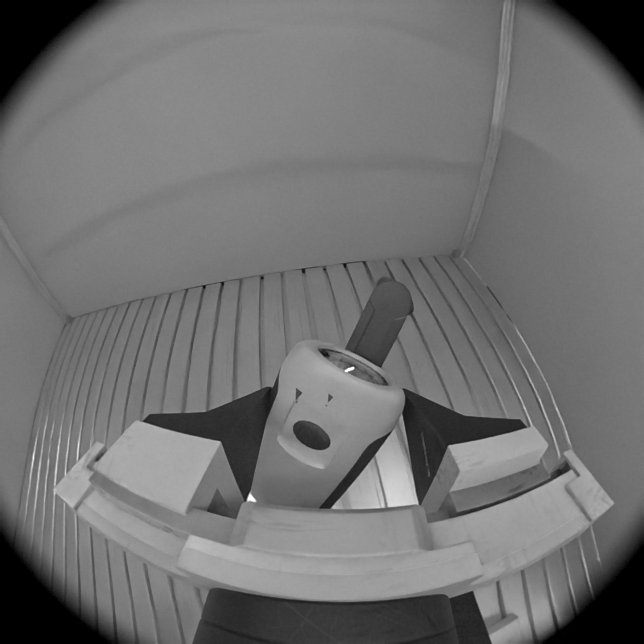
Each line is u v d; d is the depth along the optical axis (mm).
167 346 431
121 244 399
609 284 184
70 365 386
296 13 152
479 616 54
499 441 58
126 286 483
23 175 155
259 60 216
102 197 305
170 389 371
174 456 55
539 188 287
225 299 509
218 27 145
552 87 138
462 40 176
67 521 148
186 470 51
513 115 261
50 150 165
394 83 271
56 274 371
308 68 242
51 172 198
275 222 461
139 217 371
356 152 374
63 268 371
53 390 332
